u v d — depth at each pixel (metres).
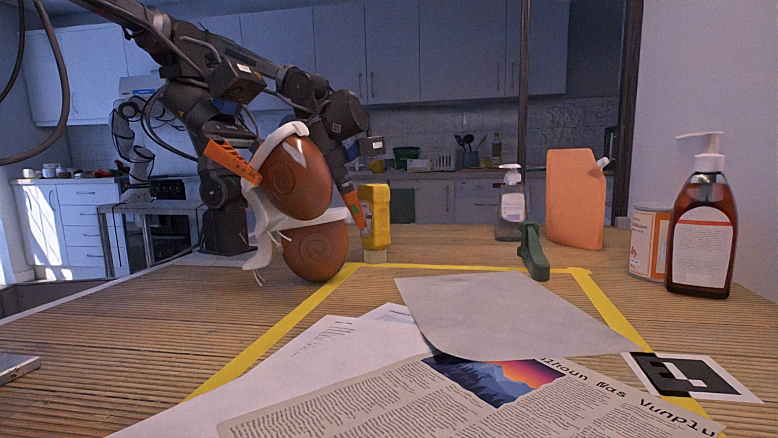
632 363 0.391
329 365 0.397
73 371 0.405
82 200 3.572
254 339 0.464
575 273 0.681
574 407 0.324
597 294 0.579
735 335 0.444
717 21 0.671
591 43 3.070
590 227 0.836
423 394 0.344
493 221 2.871
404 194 2.905
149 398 0.355
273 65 0.731
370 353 0.419
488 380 0.363
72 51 3.638
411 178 2.919
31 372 0.406
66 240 3.684
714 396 0.337
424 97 3.079
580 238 0.850
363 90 3.165
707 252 0.537
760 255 0.560
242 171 0.548
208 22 3.331
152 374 0.395
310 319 0.517
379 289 0.626
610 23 3.023
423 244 0.932
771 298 0.539
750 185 0.583
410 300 0.573
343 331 0.476
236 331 0.487
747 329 0.458
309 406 0.329
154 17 0.544
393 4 3.011
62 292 2.367
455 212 2.915
